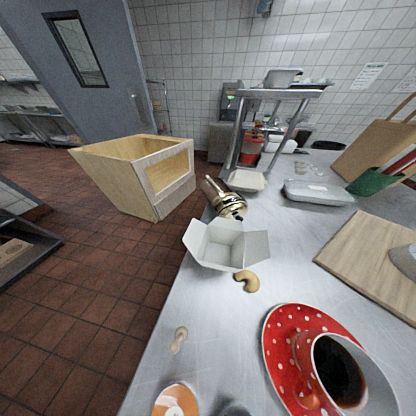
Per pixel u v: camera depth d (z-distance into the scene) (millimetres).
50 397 584
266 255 206
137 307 842
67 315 804
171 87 2251
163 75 2150
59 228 1333
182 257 1115
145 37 1867
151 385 182
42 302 853
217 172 2446
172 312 244
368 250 338
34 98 2936
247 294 269
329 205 510
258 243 236
